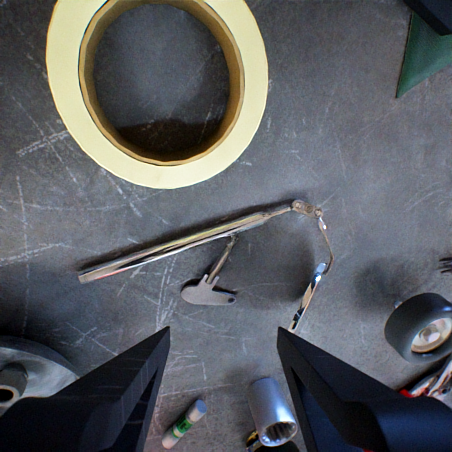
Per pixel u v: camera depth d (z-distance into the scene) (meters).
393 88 0.199
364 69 0.190
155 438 0.297
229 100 0.177
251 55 0.150
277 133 0.195
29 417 0.067
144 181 0.165
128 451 0.097
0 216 0.181
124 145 0.160
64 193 0.183
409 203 0.242
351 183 0.223
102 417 0.073
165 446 0.286
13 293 0.203
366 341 0.304
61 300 0.213
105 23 0.145
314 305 0.268
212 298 0.237
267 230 0.225
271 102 0.186
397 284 0.279
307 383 0.107
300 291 0.257
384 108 0.204
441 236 0.265
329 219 0.232
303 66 0.182
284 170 0.207
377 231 0.247
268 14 0.166
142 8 0.153
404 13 0.181
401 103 0.205
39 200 0.181
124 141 0.168
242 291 0.244
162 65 0.166
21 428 0.065
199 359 0.265
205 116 0.182
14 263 0.194
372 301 0.281
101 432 0.073
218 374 0.279
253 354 0.277
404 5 0.180
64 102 0.142
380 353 0.317
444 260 0.279
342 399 0.085
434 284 0.290
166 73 0.168
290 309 0.263
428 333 0.252
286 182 0.212
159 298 0.230
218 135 0.172
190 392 0.281
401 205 0.241
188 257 0.220
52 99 0.161
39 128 0.166
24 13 0.145
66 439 0.064
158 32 0.159
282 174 0.208
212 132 0.185
